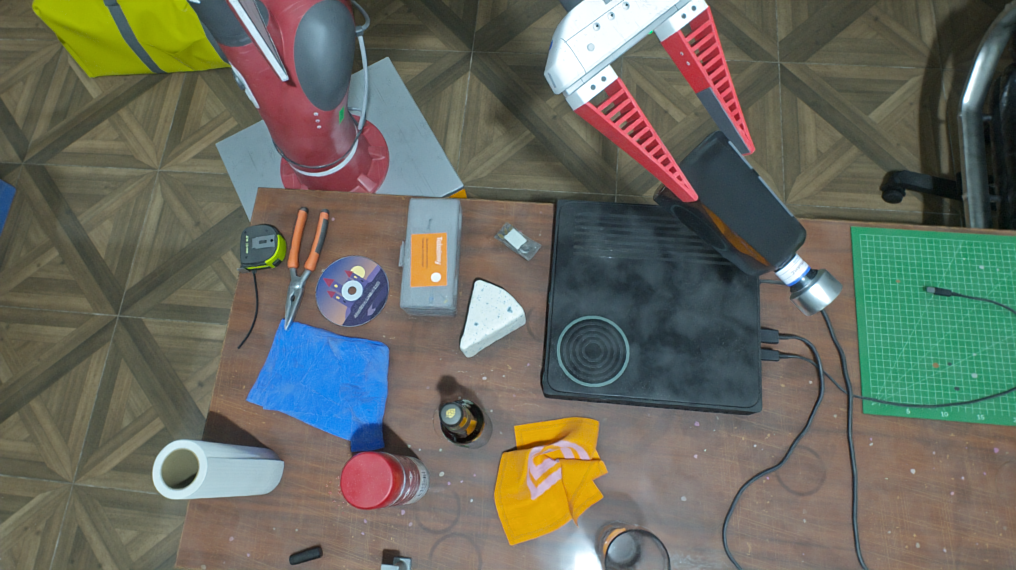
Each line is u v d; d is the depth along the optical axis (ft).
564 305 3.038
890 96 6.086
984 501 2.802
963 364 2.973
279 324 3.295
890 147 5.930
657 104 6.254
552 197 6.044
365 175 3.783
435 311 3.263
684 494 2.911
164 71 6.684
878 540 2.790
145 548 5.374
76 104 6.805
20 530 5.500
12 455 5.705
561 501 2.937
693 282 3.023
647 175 6.036
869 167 5.887
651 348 2.945
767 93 6.197
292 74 2.873
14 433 5.766
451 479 3.010
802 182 5.894
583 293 3.049
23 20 7.219
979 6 6.307
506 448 3.033
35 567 5.396
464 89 6.477
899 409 2.936
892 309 3.075
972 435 2.887
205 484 2.406
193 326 5.939
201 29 6.098
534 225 3.361
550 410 3.070
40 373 5.919
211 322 5.938
